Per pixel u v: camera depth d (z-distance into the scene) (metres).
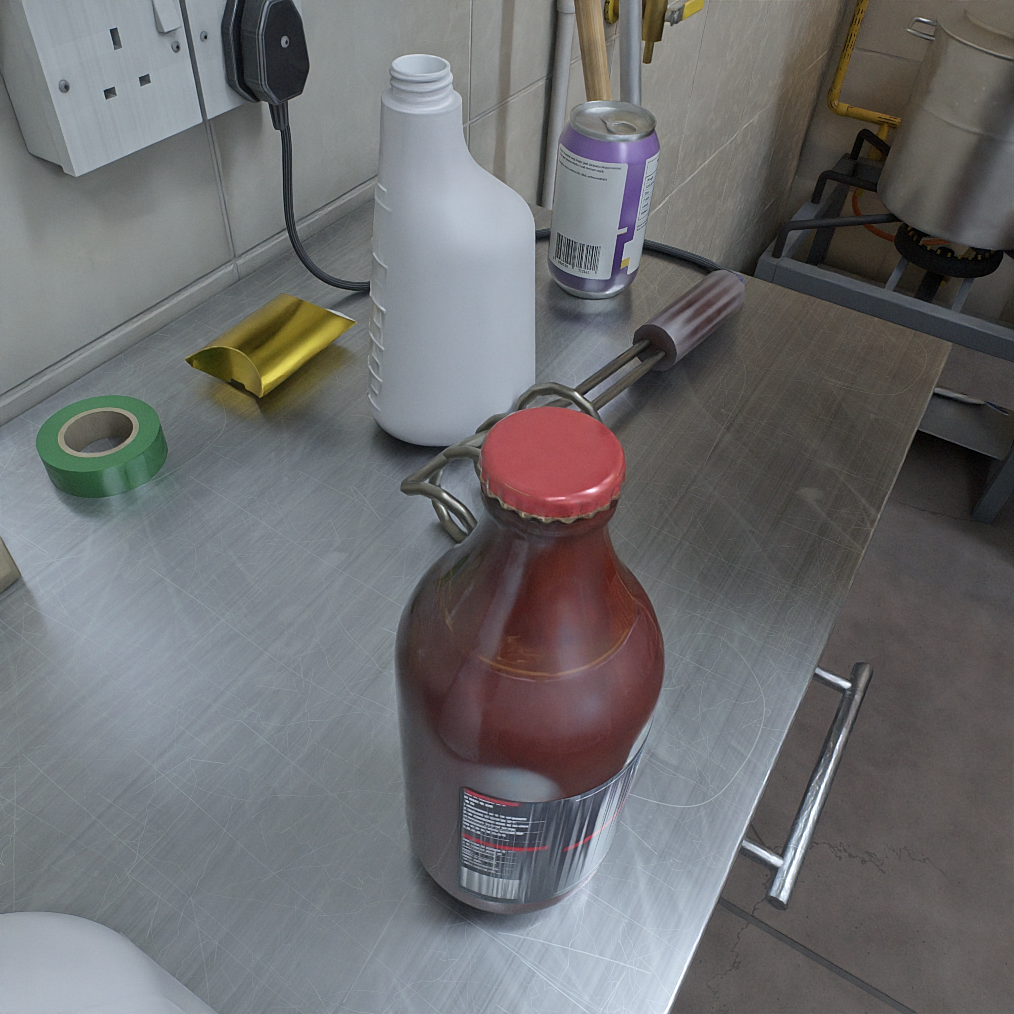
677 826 0.345
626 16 0.825
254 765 0.354
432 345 0.436
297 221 0.642
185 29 0.455
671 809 0.350
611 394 0.504
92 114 0.426
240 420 0.502
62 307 0.499
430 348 0.437
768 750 0.370
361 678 0.385
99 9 0.407
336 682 0.383
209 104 0.484
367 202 0.705
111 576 0.418
